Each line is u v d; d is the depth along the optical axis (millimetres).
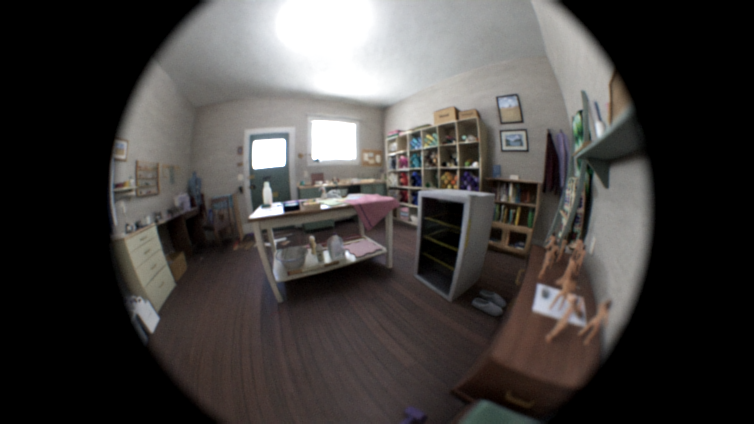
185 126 965
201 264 1081
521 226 1390
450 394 301
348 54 1467
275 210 1028
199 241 1432
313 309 959
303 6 456
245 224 2314
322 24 733
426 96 2487
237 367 272
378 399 329
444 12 603
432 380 413
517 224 1453
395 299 1115
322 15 663
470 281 1087
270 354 477
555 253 584
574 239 538
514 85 1145
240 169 2127
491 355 219
